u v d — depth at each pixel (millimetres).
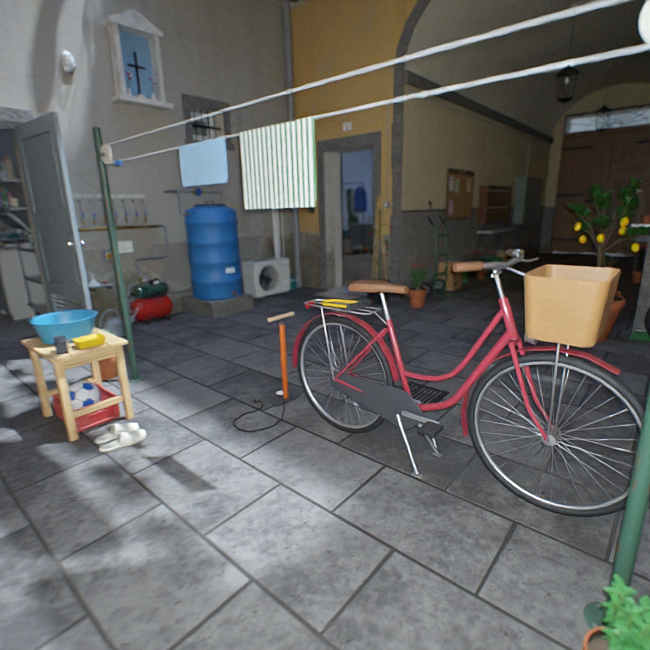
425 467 2054
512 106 7939
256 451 2228
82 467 2121
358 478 1985
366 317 4917
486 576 1438
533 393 1697
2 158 6015
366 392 2160
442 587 1400
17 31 3740
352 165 12072
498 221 7976
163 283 5003
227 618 1311
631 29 6171
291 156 1687
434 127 5836
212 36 5194
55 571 1498
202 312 5161
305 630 1268
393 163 5398
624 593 988
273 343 4043
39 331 2413
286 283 6359
